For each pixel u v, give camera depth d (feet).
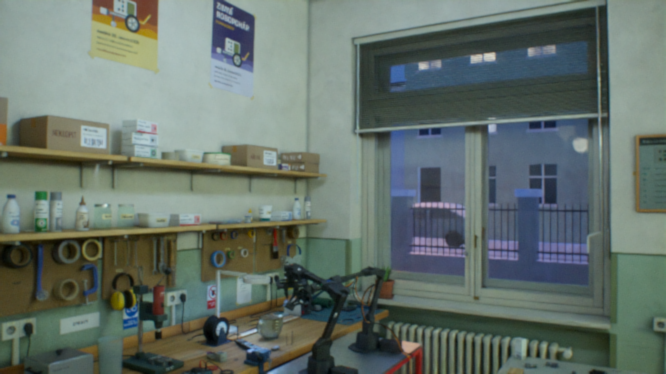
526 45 11.015
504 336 11.374
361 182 13.545
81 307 8.076
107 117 8.520
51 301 7.569
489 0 11.296
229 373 7.512
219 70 10.843
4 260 6.910
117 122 8.688
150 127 8.604
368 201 13.455
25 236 6.566
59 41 7.781
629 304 9.723
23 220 7.301
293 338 9.528
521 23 11.556
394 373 12.235
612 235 9.918
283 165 12.092
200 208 10.353
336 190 13.206
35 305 7.357
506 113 11.309
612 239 9.916
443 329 12.108
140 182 9.094
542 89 10.832
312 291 8.947
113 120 8.620
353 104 13.198
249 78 11.684
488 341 11.117
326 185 13.366
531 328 11.082
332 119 13.327
